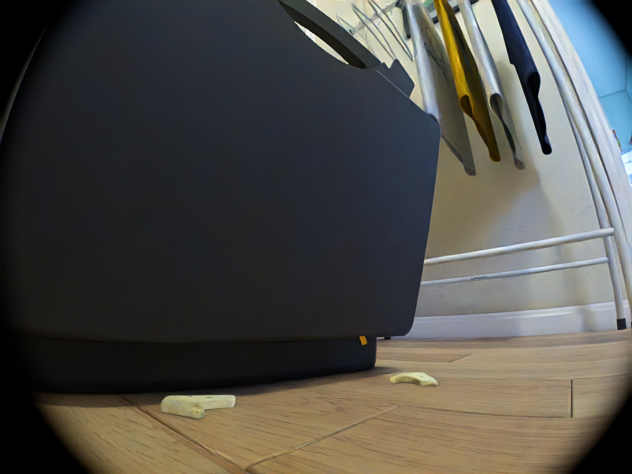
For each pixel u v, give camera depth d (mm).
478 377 284
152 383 215
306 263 252
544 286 977
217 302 206
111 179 163
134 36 165
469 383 258
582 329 861
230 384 256
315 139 254
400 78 367
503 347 595
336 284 274
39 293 141
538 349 498
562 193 1004
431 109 798
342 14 1671
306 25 295
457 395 216
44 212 142
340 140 272
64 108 146
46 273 143
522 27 1224
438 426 150
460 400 200
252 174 219
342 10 1686
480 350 568
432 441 129
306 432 147
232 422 159
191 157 192
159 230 181
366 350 367
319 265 261
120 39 160
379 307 313
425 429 146
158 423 149
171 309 187
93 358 192
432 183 368
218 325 207
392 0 1821
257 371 272
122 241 168
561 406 158
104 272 162
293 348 302
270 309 232
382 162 309
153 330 180
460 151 998
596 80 2815
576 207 964
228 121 207
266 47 222
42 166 141
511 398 193
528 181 1090
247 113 215
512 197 1116
